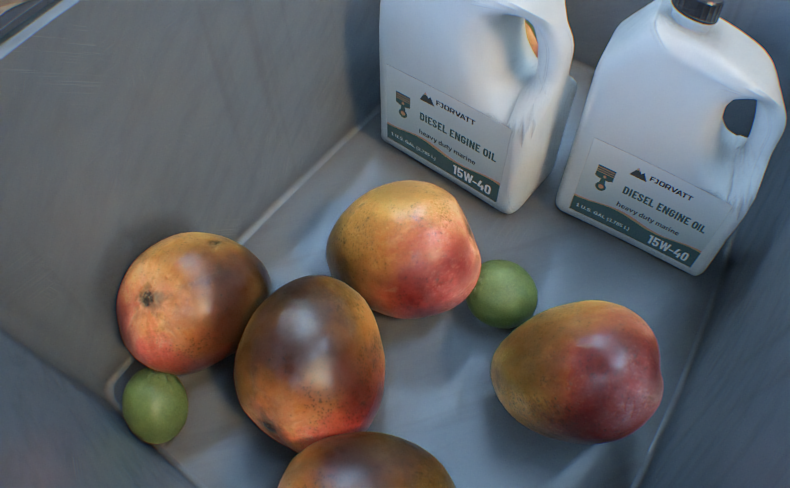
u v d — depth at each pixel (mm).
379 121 690
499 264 507
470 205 616
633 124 463
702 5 368
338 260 492
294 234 594
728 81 380
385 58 550
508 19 477
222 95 477
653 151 470
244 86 495
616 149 494
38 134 333
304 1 505
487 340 526
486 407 489
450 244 452
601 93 462
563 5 445
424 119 577
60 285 404
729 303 493
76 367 448
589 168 530
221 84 470
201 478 448
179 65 419
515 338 435
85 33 330
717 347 461
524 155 522
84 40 332
